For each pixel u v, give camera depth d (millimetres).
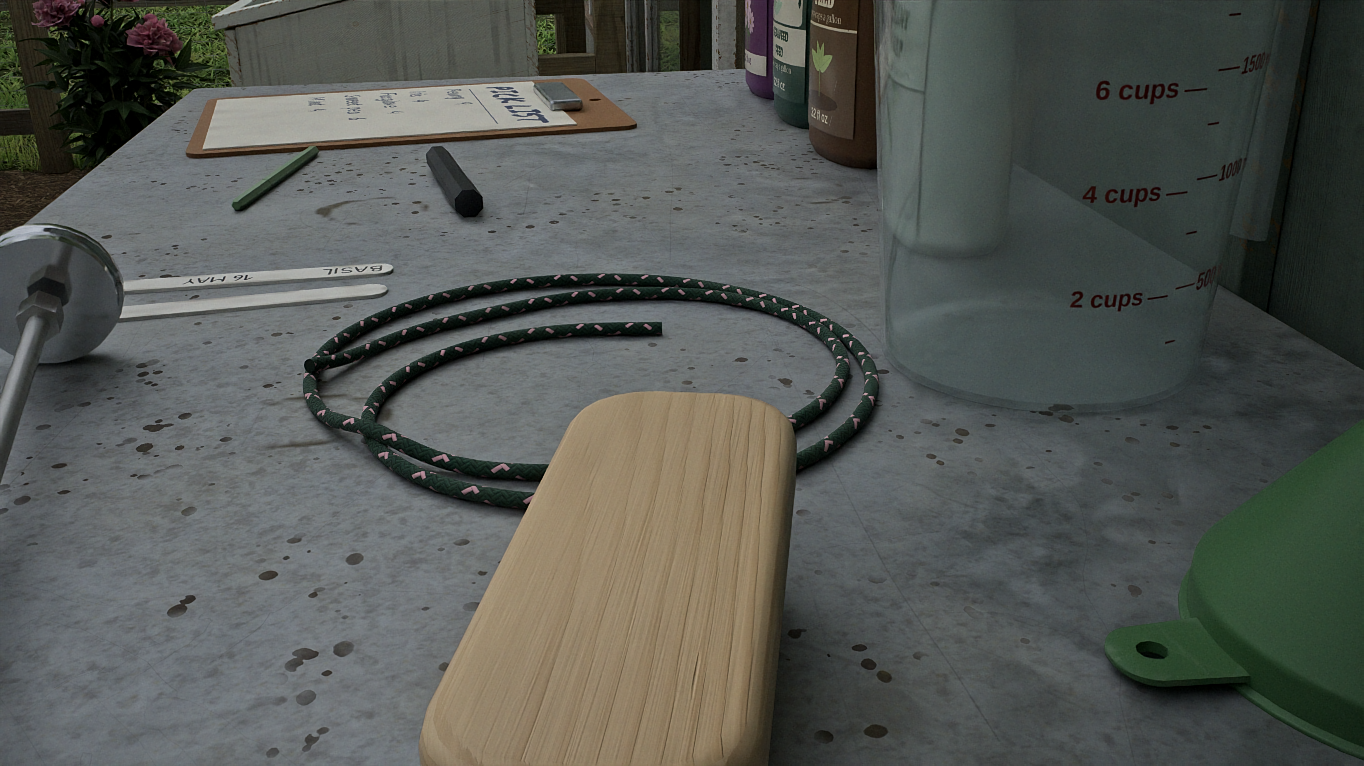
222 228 711
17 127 4597
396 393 490
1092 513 395
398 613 348
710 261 642
